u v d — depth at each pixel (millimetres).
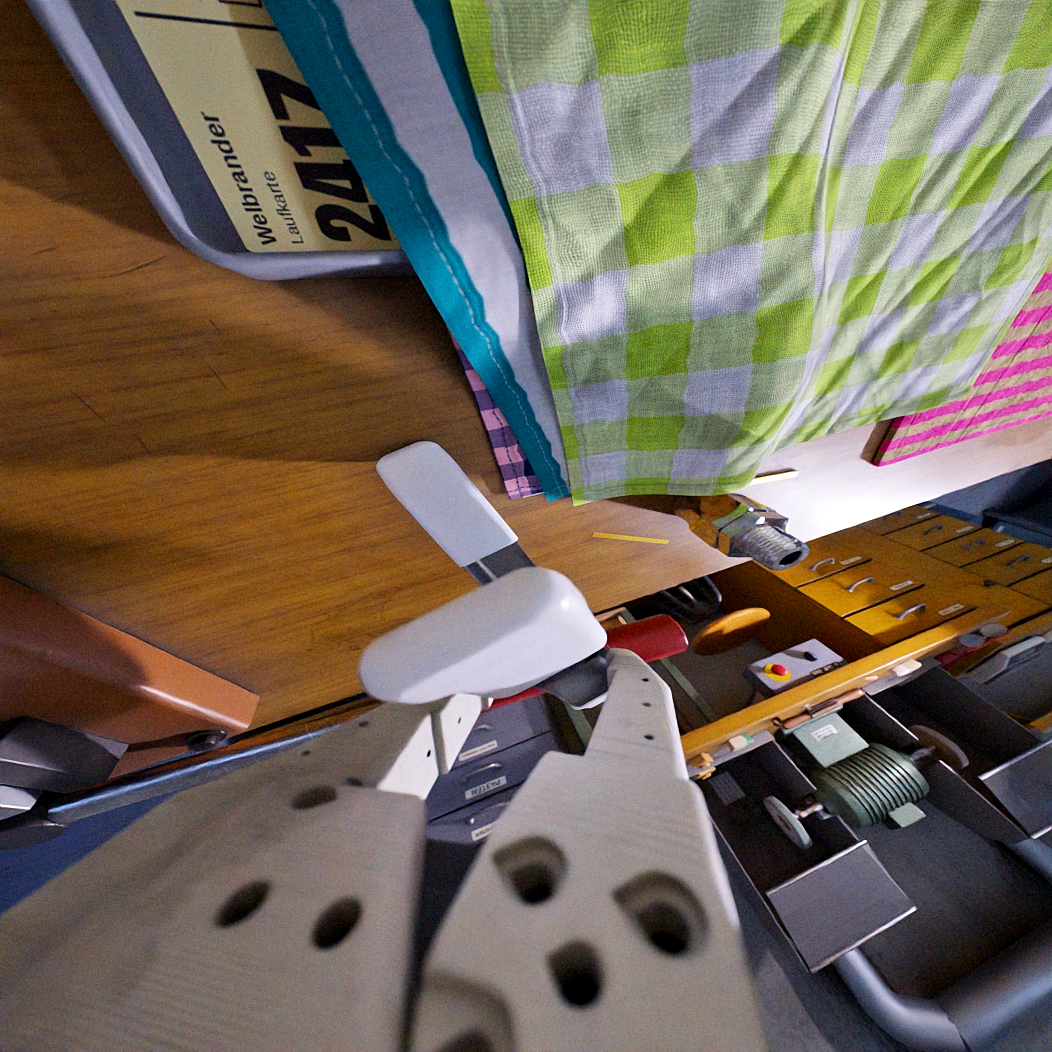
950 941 913
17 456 98
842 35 78
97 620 132
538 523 175
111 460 105
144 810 1024
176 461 111
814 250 102
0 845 129
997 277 157
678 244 90
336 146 79
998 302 167
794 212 93
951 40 102
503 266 83
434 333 111
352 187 84
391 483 122
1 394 90
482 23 63
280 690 193
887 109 108
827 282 131
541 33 66
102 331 88
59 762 127
